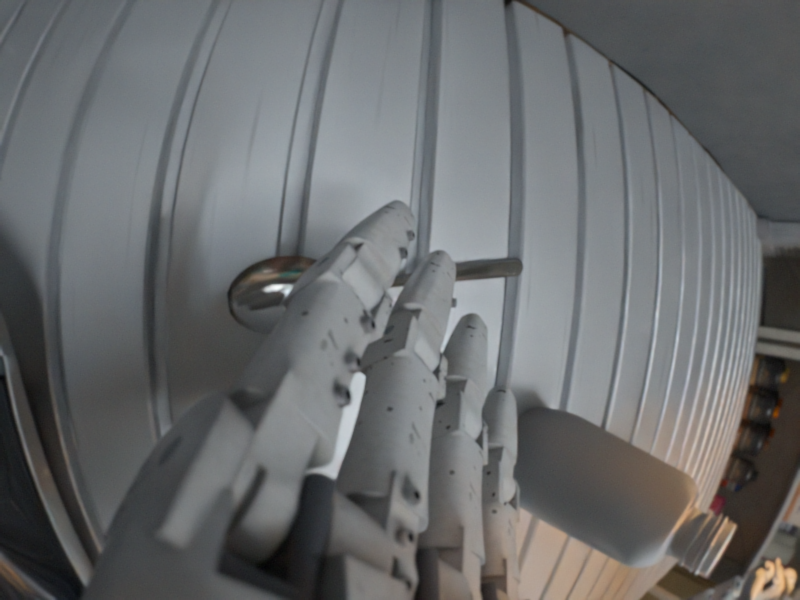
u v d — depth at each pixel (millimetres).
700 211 272
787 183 243
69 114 88
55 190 92
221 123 118
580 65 188
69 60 80
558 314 190
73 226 98
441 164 155
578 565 248
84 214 100
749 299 399
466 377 85
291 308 52
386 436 50
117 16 86
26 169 82
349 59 134
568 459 141
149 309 120
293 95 128
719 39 115
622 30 162
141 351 115
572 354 203
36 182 86
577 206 190
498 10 161
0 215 78
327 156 136
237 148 122
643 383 246
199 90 113
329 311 50
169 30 100
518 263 172
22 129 76
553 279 186
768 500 615
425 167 160
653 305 234
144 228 112
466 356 91
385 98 142
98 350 107
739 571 589
